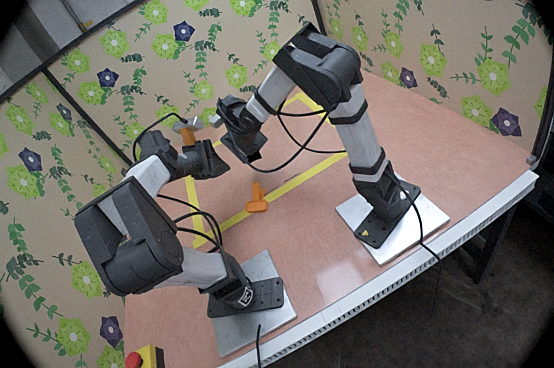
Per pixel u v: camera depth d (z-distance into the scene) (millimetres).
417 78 890
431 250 546
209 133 1328
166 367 601
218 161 722
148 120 1264
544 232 1123
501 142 670
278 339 564
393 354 1076
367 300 567
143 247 315
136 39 1056
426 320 1114
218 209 919
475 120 746
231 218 865
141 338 681
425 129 809
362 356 1117
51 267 602
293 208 796
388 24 868
